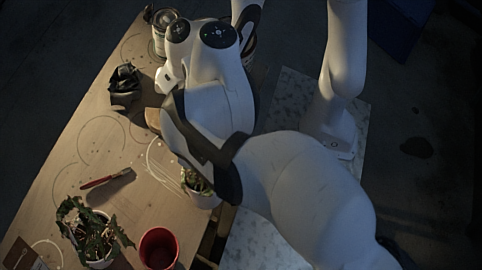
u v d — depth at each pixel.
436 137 2.371
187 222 1.154
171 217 1.155
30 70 2.257
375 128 2.340
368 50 2.649
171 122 0.648
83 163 1.199
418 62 2.671
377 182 2.165
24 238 1.060
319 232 0.418
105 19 2.510
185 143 0.620
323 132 1.288
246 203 0.536
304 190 0.446
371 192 2.131
